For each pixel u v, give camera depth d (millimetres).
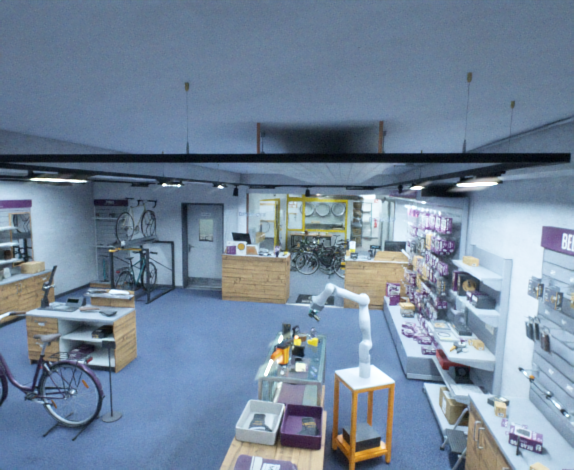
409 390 4796
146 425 4001
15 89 1595
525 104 1737
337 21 921
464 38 1011
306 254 11148
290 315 7624
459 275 4210
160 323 7056
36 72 1357
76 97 1722
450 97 1631
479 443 2879
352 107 1850
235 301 8531
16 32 1010
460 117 2054
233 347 6025
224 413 4238
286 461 2315
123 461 3467
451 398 3961
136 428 3948
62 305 5582
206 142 3275
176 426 3992
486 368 3641
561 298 2462
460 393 3766
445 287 4914
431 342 5415
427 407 4422
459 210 4851
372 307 8070
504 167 1704
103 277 9890
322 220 19319
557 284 2678
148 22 940
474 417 3000
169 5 852
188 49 1117
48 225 8253
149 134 2847
